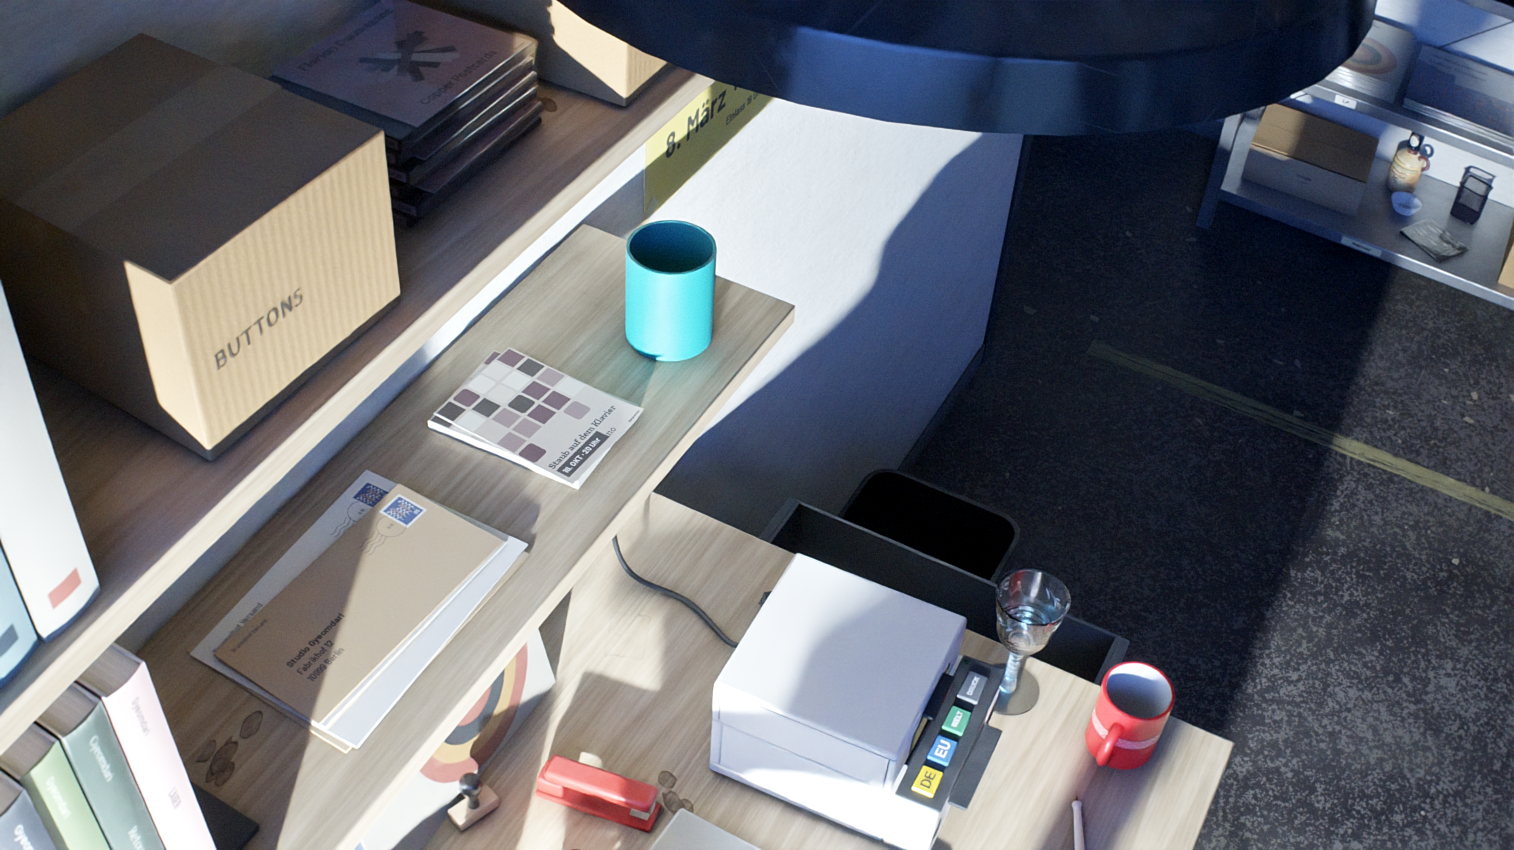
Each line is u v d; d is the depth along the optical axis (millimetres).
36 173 785
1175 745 1744
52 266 779
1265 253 3979
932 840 1599
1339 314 3818
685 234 1428
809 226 2206
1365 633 3064
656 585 1852
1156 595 3105
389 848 1527
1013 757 1719
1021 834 1646
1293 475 3385
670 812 1637
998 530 2757
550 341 1441
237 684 1133
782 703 1559
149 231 755
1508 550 3259
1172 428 3468
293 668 1141
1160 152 4285
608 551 1897
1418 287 3931
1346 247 4031
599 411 1365
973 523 2777
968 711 1640
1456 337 3791
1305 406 3555
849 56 513
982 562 2819
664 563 1890
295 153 810
